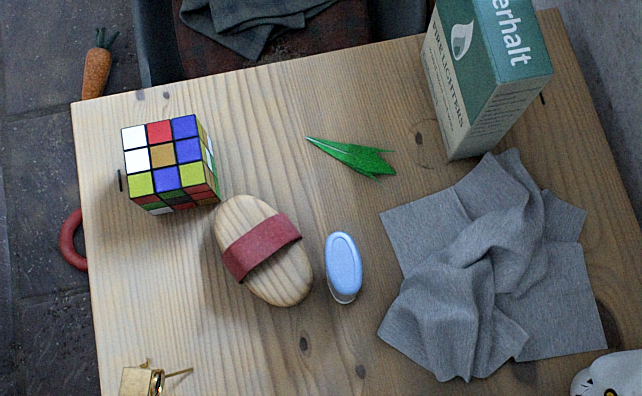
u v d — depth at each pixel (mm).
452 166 601
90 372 1154
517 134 610
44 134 1293
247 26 1226
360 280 454
